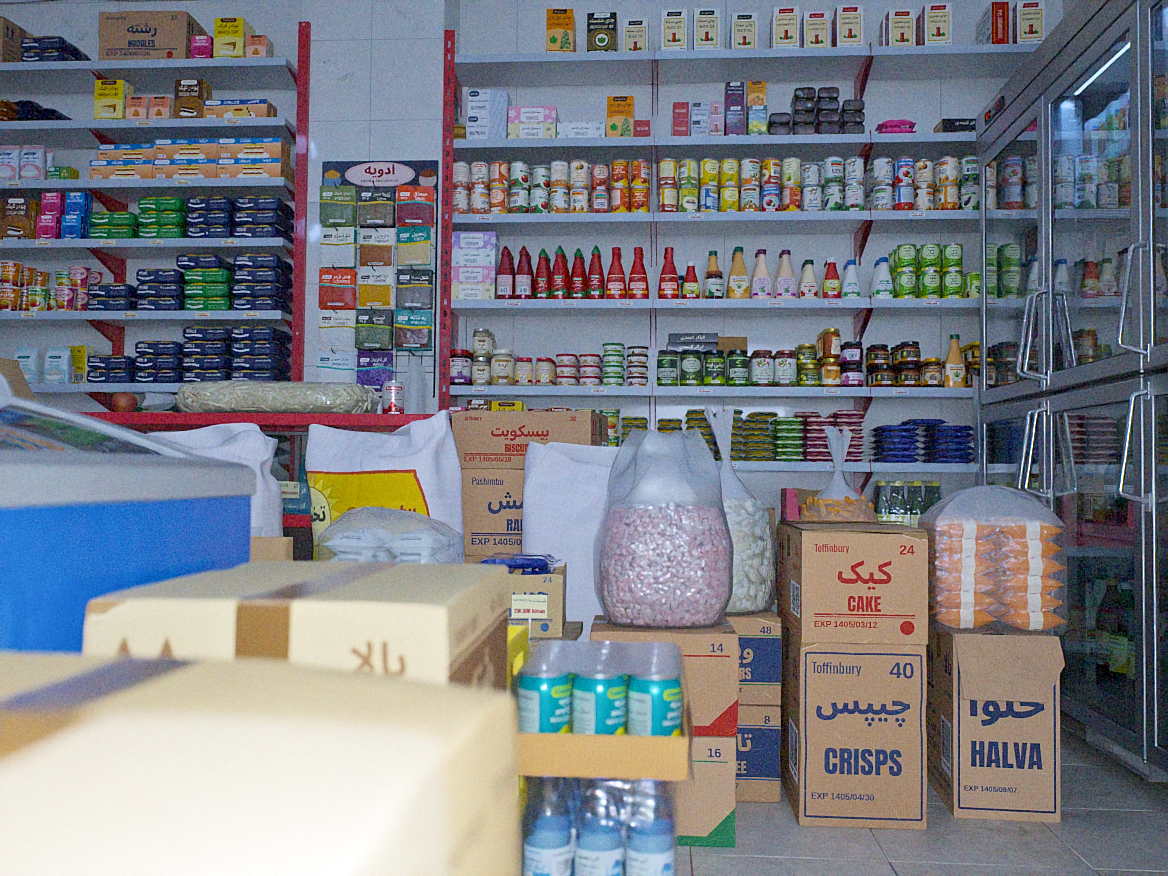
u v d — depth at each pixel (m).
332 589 0.986
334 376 4.252
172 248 4.491
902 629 2.398
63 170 4.474
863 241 4.392
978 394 4.039
